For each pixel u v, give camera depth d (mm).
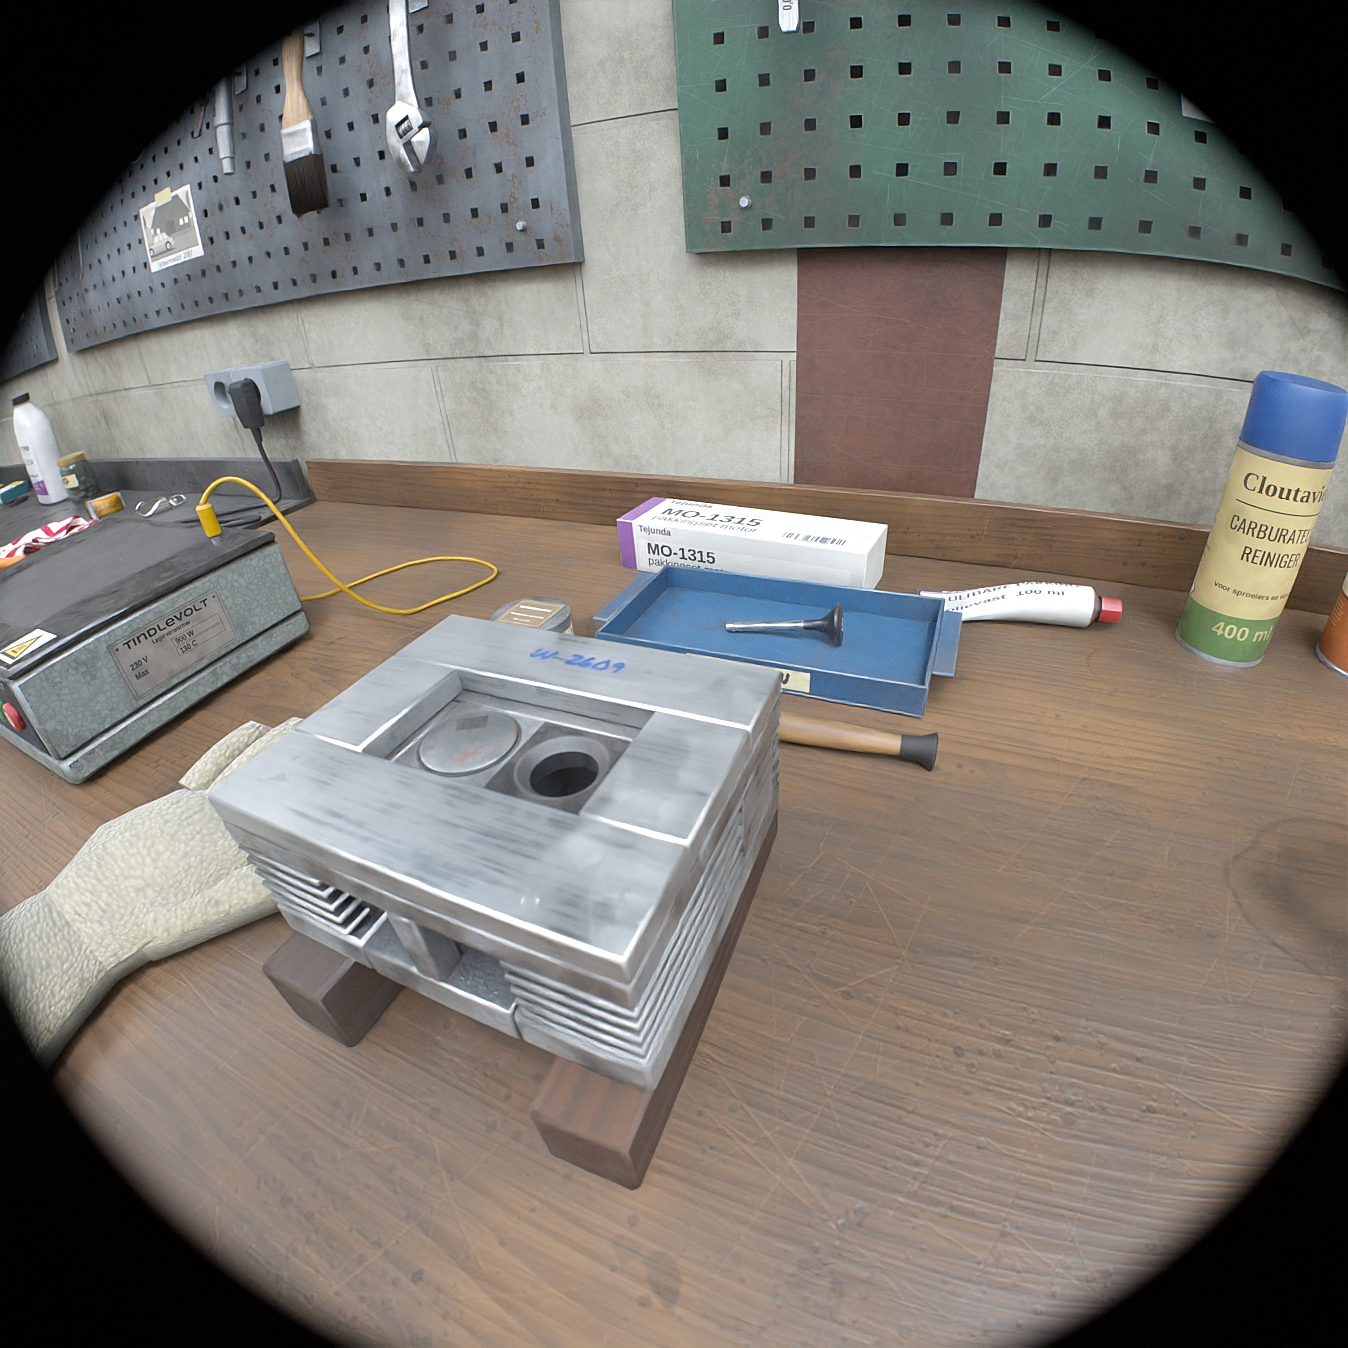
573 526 755
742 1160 218
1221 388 490
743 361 637
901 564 621
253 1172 212
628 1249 196
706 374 658
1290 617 505
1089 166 433
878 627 518
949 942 287
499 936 180
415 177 632
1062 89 409
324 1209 204
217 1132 224
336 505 890
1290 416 359
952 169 486
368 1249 193
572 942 166
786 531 573
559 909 174
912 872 321
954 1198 201
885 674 462
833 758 395
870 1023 258
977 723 415
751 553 573
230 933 306
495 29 523
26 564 507
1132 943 277
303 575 685
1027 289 512
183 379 959
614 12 501
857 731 386
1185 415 513
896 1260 187
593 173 589
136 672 420
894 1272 184
